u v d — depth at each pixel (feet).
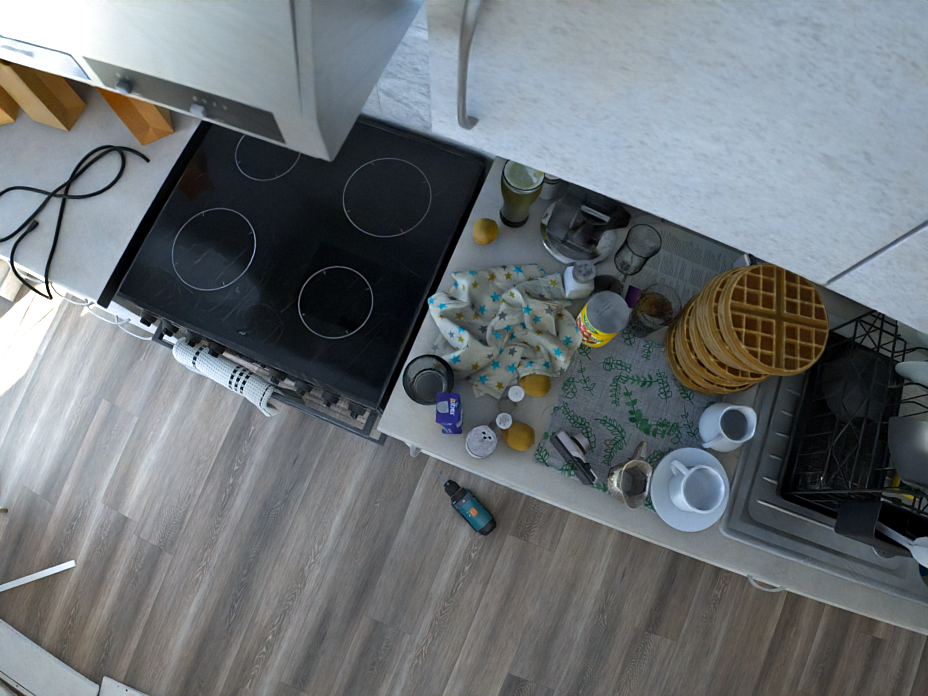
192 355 4.046
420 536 6.053
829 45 1.040
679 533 3.243
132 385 6.427
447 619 5.832
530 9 1.304
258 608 5.825
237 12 1.080
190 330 3.604
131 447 6.242
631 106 1.480
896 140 1.168
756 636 5.767
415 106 3.662
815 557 3.190
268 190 3.835
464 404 3.430
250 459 6.236
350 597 5.877
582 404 3.432
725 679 5.648
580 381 3.469
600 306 3.240
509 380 3.433
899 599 3.114
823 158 1.337
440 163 3.895
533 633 5.799
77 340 6.557
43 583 5.801
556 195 3.788
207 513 6.074
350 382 3.507
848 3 0.933
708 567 5.974
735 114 1.344
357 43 1.292
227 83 1.261
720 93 1.304
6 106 3.848
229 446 6.269
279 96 1.241
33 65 1.516
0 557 5.853
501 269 3.581
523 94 1.612
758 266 2.769
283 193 3.829
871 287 1.731
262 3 1.043
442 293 3.570
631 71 1.363
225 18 1.103
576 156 1.790
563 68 1.450
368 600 5.873
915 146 1.153
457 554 6.009
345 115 1.402
